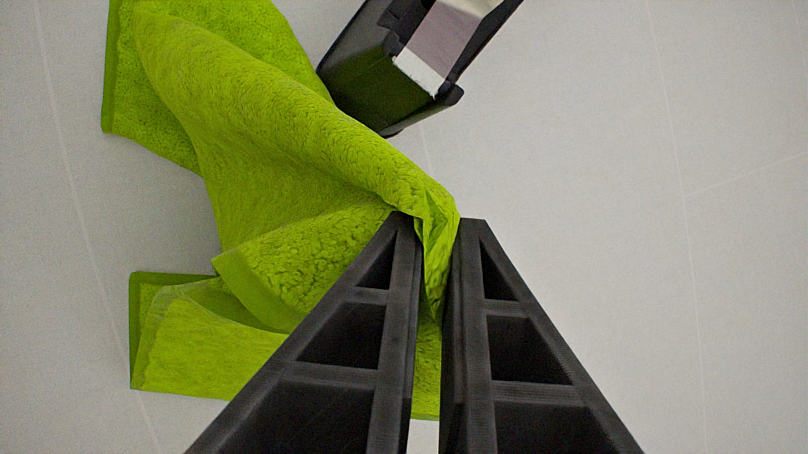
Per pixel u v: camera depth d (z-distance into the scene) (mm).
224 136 172
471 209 309
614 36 334
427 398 108
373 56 218
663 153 354
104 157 243
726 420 400
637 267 353
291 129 123
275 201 165
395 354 65
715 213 375
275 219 154
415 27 243
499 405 61
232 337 208
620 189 343
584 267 338
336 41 274
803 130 408
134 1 239
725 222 379
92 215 243
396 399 59
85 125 239
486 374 63
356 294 75
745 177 384
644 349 361
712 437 396
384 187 95
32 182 232
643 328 359
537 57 316
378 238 87
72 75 235
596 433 59
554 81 321
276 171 166
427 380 101
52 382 241
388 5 237
